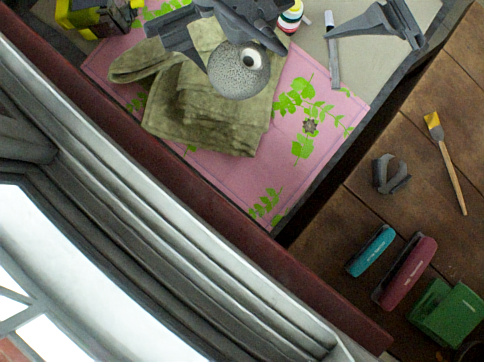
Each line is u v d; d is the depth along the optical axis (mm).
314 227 588
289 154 631
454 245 587
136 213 375
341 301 393
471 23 603
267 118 603
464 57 600
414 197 590
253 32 285
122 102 633
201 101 597
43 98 379
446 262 586
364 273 585
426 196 590
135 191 375
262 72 459
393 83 638
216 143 610
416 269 535
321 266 586
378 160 563
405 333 581
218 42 577
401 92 902
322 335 370
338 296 394
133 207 375
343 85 636
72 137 372
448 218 589
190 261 371
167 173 397
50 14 641
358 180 591
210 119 601
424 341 581
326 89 635
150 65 597
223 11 276
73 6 535
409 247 581
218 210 396
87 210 364
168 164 398
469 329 524
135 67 605
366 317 394
